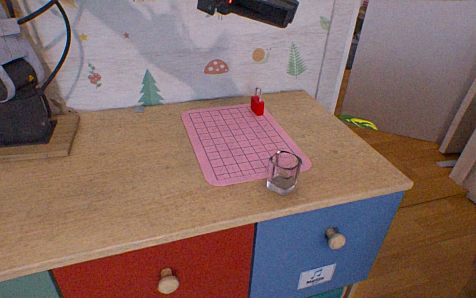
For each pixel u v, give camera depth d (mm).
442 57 1748
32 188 566
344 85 2681
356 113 2084
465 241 1370
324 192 584
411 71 1838
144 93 828
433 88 1841
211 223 513
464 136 1824
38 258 451
